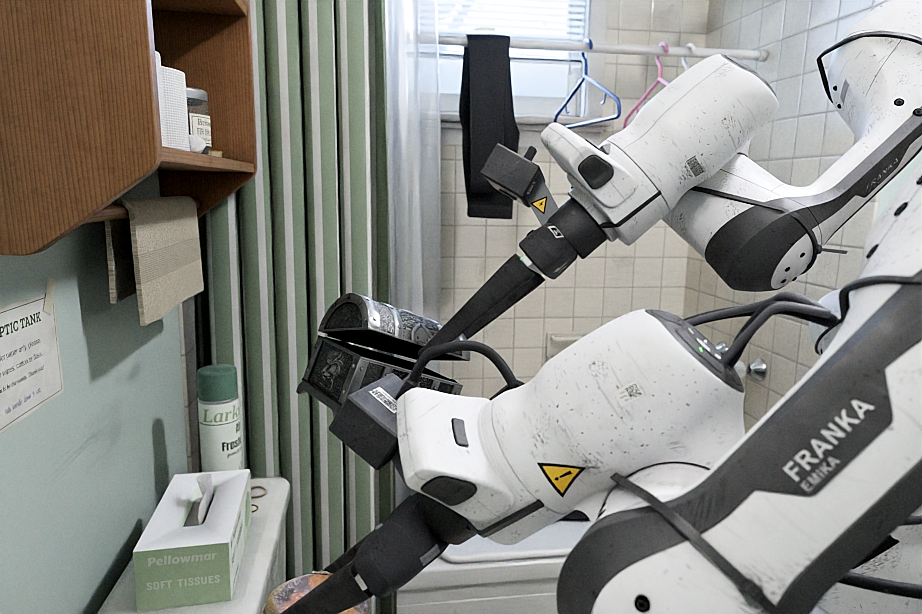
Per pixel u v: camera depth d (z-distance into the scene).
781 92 1.801
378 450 0.433
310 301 1.300
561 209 0.592
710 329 2.177
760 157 1.896
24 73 0.605
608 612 0.286
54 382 0.777
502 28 2.182
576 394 0.373
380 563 0.407
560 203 2.220
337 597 0.426
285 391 1.310
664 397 0.354
